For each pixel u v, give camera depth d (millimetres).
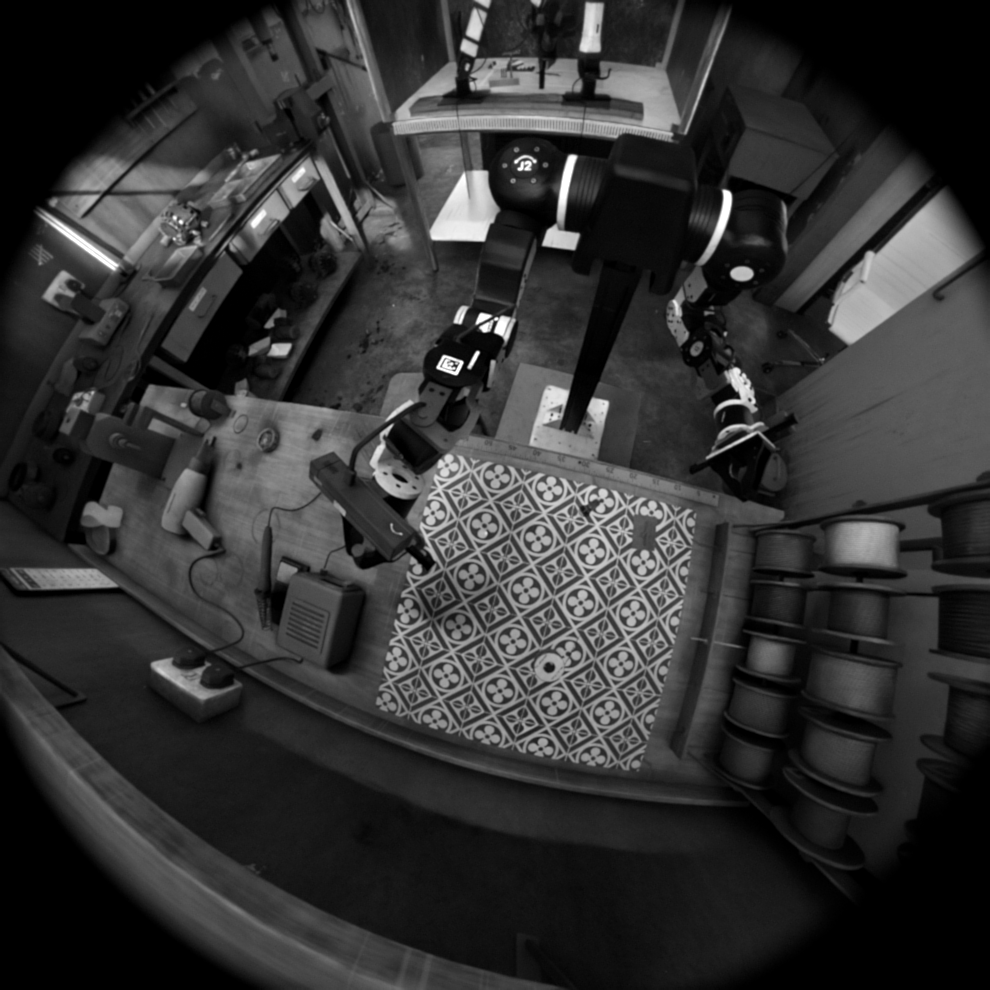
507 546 576
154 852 77
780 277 1406
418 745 463
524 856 289
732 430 367
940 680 156
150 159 775
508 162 280
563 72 982
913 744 230
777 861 276
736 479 350
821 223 1035
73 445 669
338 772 359
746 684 397
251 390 1489
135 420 493
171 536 628
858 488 801
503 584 561
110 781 93
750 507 561
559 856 294
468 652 538
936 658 239
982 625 138
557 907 222
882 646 314
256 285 1579
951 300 497
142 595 561
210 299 908
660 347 1574
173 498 563
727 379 385
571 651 512
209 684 367
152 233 906
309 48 933
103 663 332
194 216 802
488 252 342
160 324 751
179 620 544
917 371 607
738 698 403
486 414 1533
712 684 492
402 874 232
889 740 202
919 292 850
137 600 563
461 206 1644
